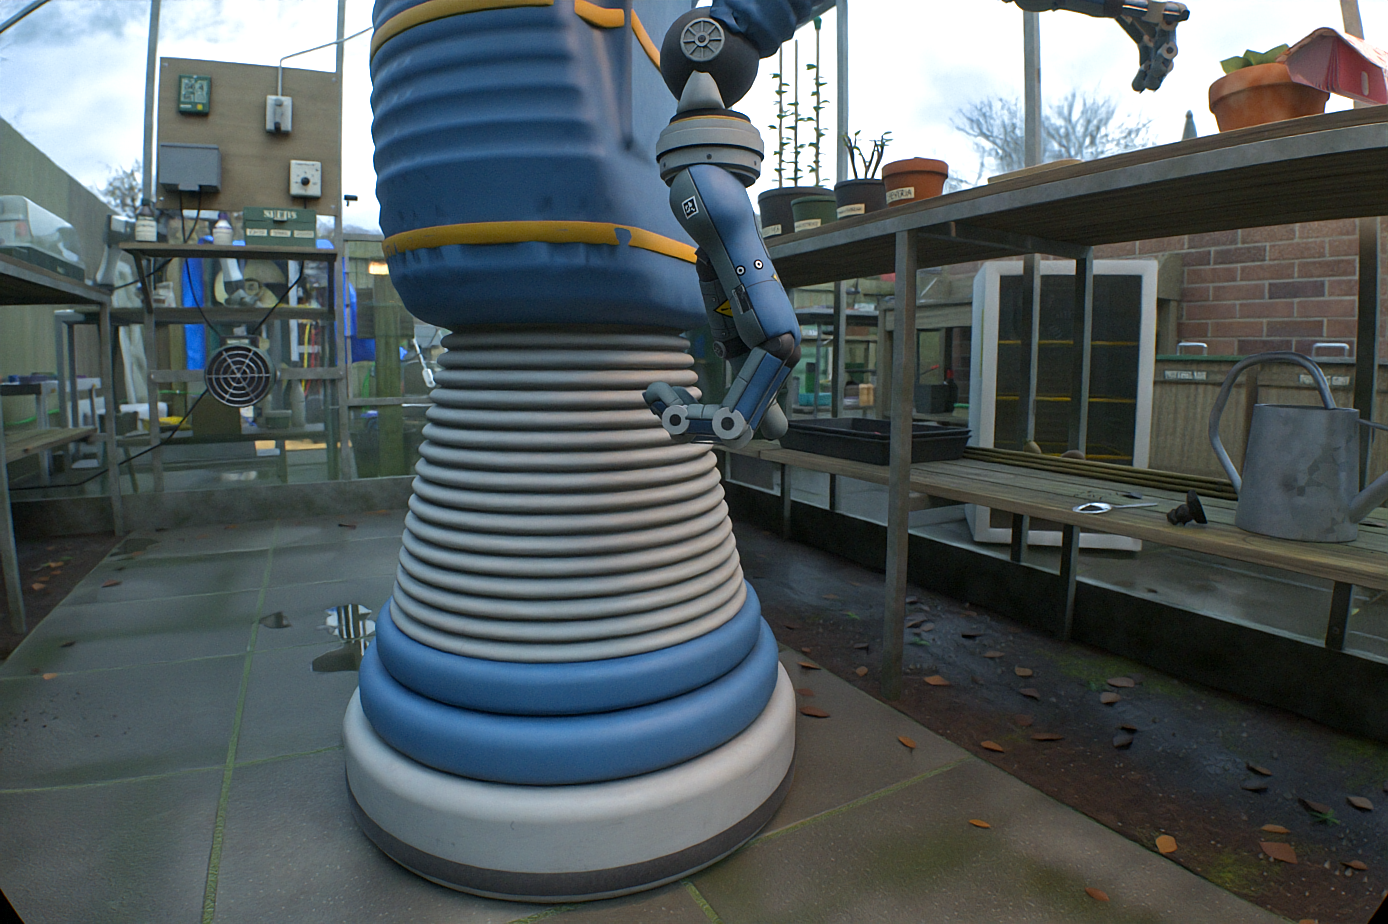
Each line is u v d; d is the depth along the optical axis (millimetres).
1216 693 1116
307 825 797
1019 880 714
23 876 613
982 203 944
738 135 540
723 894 711
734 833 752
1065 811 831
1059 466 1257
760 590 1717
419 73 678
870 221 1145
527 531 735
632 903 697
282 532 2251
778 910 686
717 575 837
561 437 745
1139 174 749
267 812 815
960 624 1485
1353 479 721
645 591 765
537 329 769
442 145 681
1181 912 639
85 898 613
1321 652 991
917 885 716
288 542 2126
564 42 651
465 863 680
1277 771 872
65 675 1131
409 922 656
